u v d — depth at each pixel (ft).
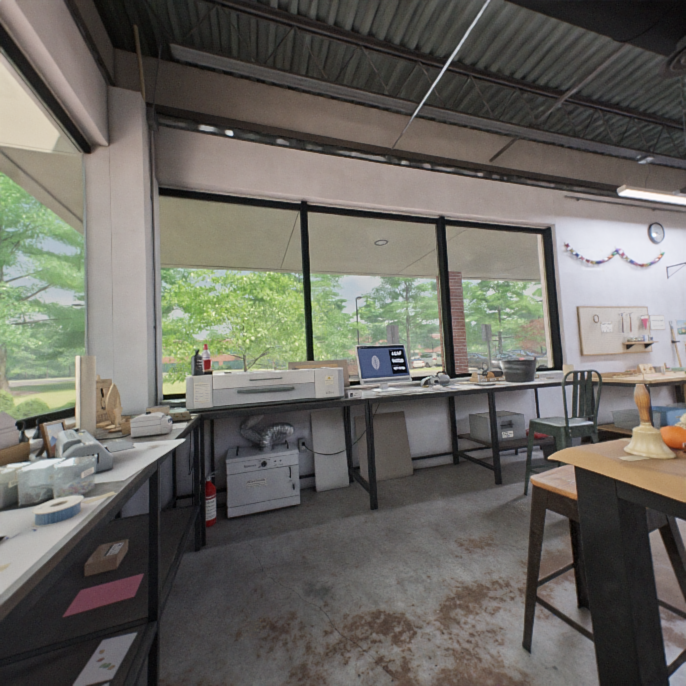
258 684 3.703
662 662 2.280
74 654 3.227
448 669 3.763
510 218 12.402
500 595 4.846
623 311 13.862
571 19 5.800
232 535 6.907
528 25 8.783
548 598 4.762
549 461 10.561
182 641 4.335
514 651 3.955
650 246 14.817
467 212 11.788
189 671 3.913
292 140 9.980
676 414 12.114
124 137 7.542
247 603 4.928
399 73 9.928
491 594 4.872
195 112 9.171
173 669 3.953
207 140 9.121
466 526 6.796
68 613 3.770
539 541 3.896
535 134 10.697
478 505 7.715
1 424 3.479
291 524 7.230
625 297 14.079
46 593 4.145
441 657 3.909
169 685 3.765
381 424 10.048
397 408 10.356
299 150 9.947
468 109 11.655
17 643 3.418
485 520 7.009
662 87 11.181
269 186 9.574
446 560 5.704
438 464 10.672
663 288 14.888
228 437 8.728
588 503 2.460
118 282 7.286
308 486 9.299
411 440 10.429
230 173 9.250
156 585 3.590
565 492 3.637
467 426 11.132
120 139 7.514
